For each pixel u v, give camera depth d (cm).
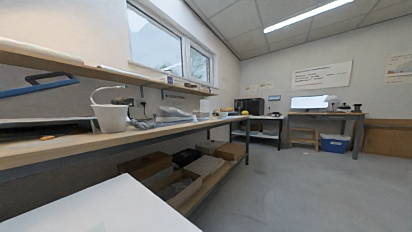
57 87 49.4
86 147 23.7
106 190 21.8
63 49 62.6
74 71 59.7
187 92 133.4
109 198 19.8
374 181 111.4
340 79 194.6
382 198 90.4
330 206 83.8
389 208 81.3
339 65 193.1
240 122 304.5
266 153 187.3
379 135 169.9
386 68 168.0
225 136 242.4
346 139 172.9
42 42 57.2
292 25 168.8
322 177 119.3
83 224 15.3
